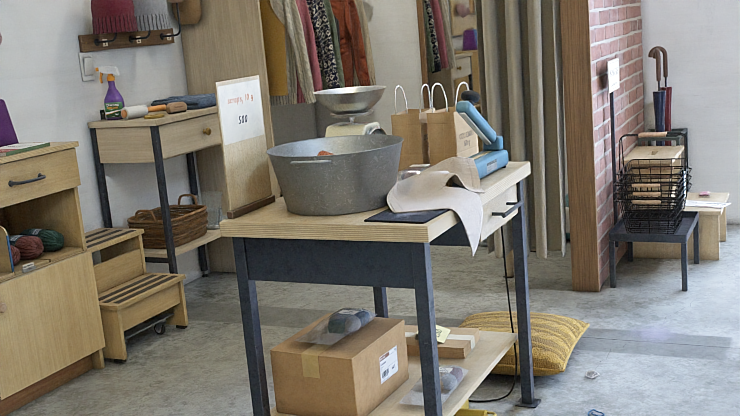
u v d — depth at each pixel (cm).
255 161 232.9
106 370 341.0
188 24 440.4
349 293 410.3
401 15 525.1
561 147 376.5
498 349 267.6
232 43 432.3
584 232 378.4
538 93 366.1
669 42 466.8
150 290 356.4
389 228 202.1
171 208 424.3
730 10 451.6
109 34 396.6
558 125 372.2
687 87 467.9
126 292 356.0
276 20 433.5
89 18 388.1
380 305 294.5
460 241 238.8
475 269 430.6
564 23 363.4
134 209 414.9
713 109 464.9
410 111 278.2
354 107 246.0
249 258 223.0
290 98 453.1
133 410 302.2
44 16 365.6
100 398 314.8
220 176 451.8
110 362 349.1
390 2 526.3
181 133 388.9
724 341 316.9
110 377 333.6
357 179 214.0
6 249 304.0
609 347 320.5
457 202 215.8
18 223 344.6
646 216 415.5
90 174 389.6
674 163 443.3
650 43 470.9
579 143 371.2
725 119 463.5
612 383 290.5
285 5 439.9
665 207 385.0
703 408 267.7
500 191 243.4
